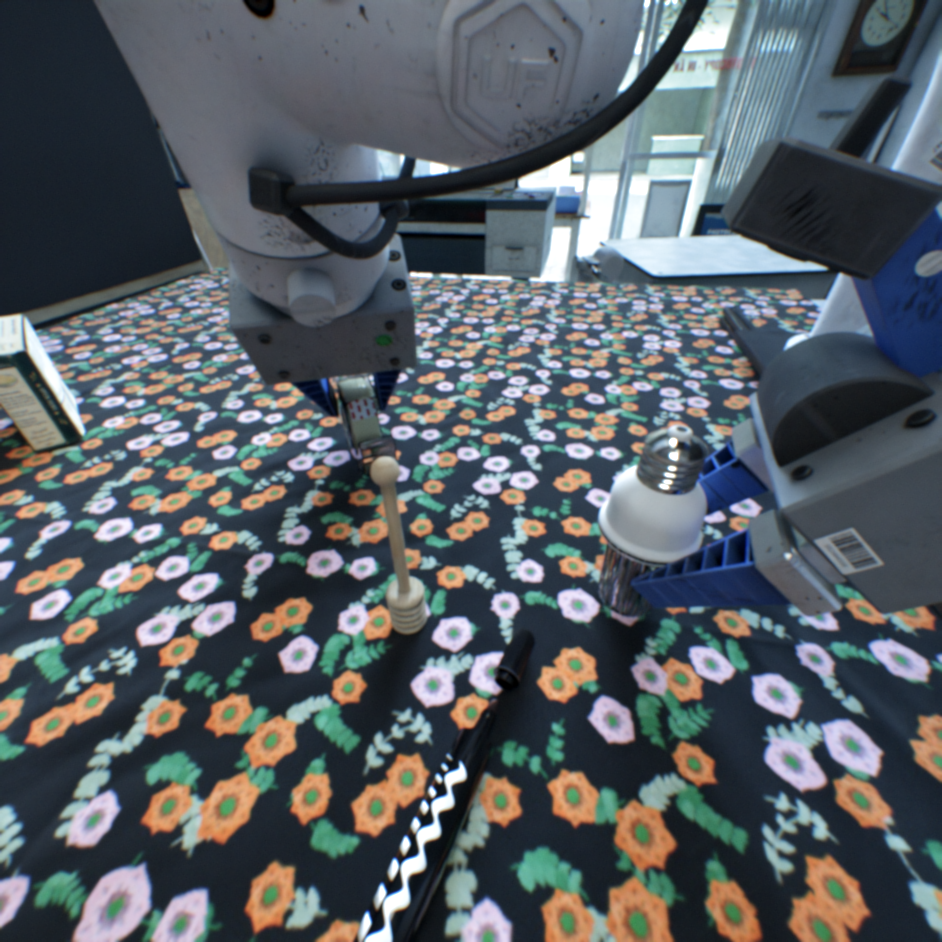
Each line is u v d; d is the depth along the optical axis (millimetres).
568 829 171
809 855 164
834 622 241
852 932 149
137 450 386
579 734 197
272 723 203
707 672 219
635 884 158
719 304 689
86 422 426
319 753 193
